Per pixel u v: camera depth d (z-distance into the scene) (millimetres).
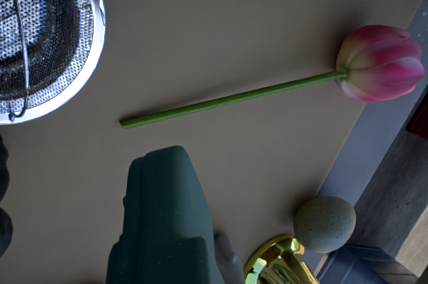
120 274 64
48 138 293
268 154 415
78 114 296
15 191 297
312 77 364
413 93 498
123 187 343
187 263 62
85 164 316
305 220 443
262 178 425
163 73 317
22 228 313
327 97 423
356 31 374
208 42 325
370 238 2203
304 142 435
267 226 465
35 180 301
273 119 397
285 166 436
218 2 314
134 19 287
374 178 1964
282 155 426
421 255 2654
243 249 461
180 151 83
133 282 63
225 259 401
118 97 306
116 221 355
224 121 368
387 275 1911
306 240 442
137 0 282
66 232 334
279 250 473
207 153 373
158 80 317
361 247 2127
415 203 2294
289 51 370
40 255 331
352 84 375
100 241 355
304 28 368
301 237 445
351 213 455
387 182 2041
